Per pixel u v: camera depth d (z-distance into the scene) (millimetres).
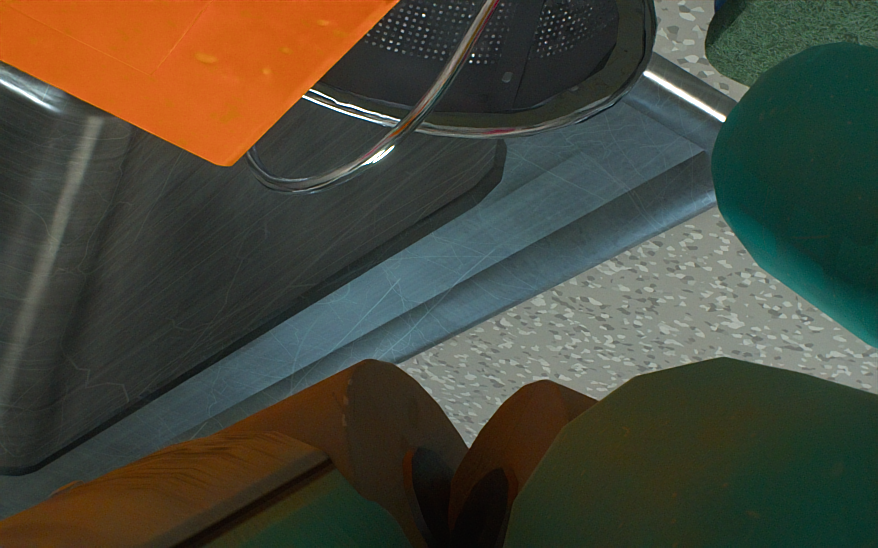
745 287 467
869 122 171
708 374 97
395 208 504
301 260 557
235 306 597
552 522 94
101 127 845
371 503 108
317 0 166
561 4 289
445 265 496
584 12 283
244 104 186
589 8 282
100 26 179
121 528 87
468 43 238
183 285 661
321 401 113
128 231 766
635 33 255
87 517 88
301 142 601
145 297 702
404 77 293
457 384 570
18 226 831
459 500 116
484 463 115
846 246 170
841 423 84
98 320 755
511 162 440
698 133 403
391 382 119
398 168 513
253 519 96
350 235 527
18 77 839
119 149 832
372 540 104
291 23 171
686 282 473
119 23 177
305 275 548
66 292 810
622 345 515
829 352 486
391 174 516
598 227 453
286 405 115
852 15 306
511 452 111
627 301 491
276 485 101
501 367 550
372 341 551
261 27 173
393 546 105
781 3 308
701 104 394
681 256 462
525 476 107
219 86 184
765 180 177
